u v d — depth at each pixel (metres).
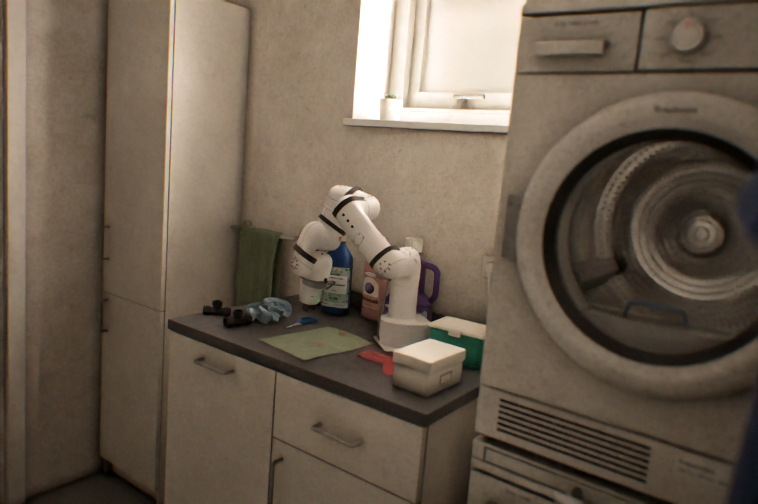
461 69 2.149
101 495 2.439
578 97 1.067
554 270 1.085
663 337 1.012
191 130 2.239
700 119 0.915
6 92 2.091
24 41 2.104
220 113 2.332
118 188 2.361
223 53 2.302
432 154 1.938
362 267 2.135
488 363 1.204
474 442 1.235
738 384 0.912
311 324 1.885
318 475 1.493
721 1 0.930
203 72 2.244
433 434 1.339
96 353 2.522
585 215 1.402
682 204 1.356
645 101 0.964
